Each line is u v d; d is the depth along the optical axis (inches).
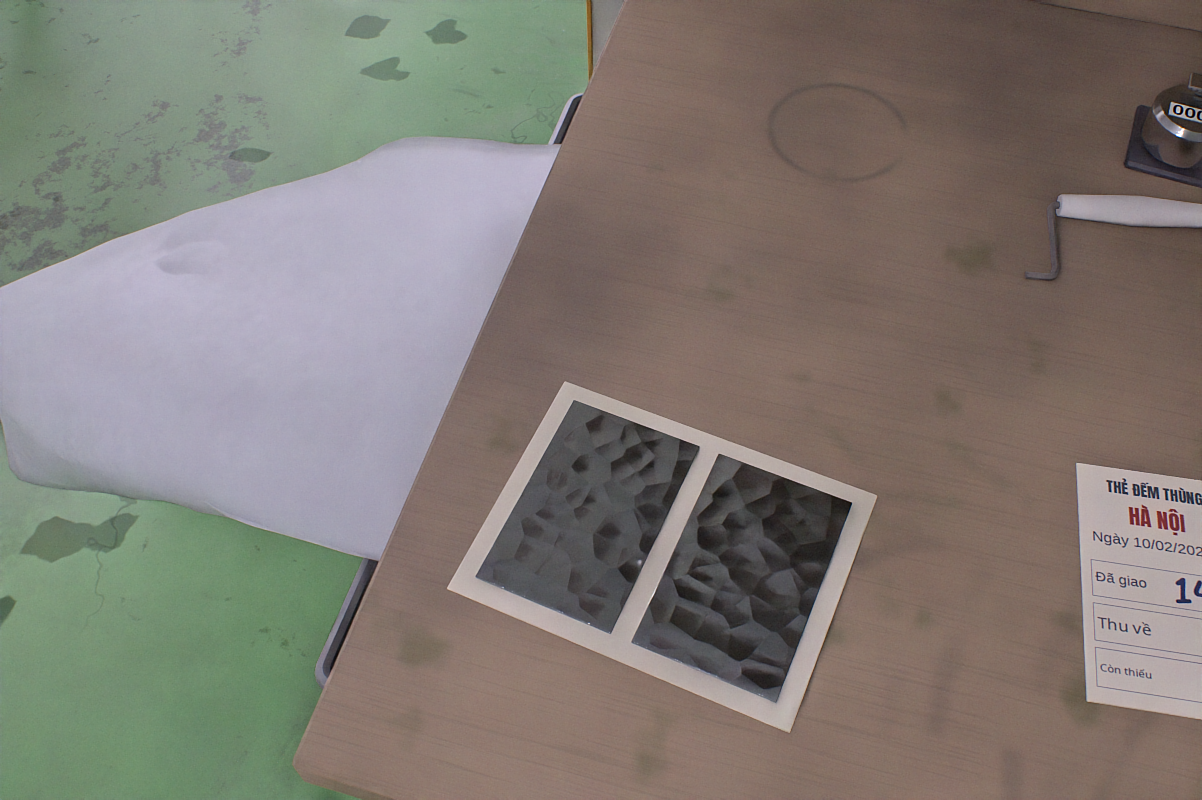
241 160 75.46
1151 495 22.98
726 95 29.49
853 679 21.04
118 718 55.16
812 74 29.89
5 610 58.28
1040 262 26.36
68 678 56.28
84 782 53.50
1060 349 25.02
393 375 65.94
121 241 71.76
